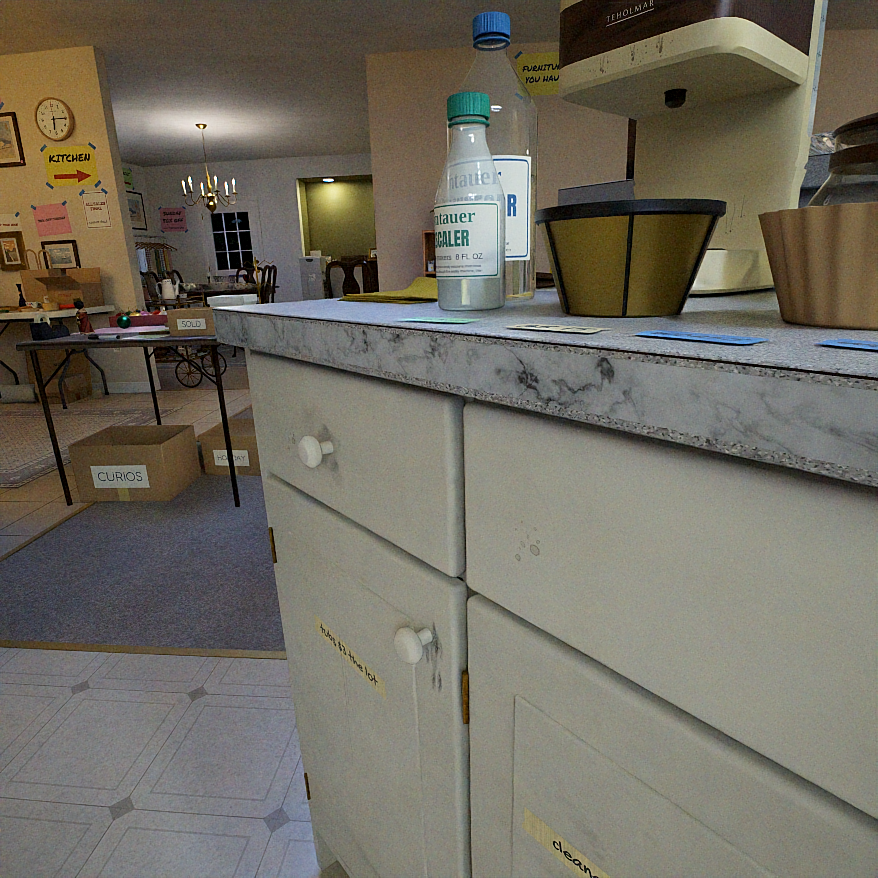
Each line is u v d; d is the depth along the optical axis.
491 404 0.377
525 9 3.738
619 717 0.338
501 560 0.390
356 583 0.563
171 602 1.707
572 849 0.395
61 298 4.254
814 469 0.207
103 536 2.155
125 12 3.527
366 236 9.190
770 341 0.261
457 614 0.453
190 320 2.199
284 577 0.725
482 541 0.401
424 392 0.421
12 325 4.713
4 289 4.622
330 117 6.323
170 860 0.943
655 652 0.308
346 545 0.568
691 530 0.275
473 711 0.458
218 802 1.050
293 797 1.058
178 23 3.734
